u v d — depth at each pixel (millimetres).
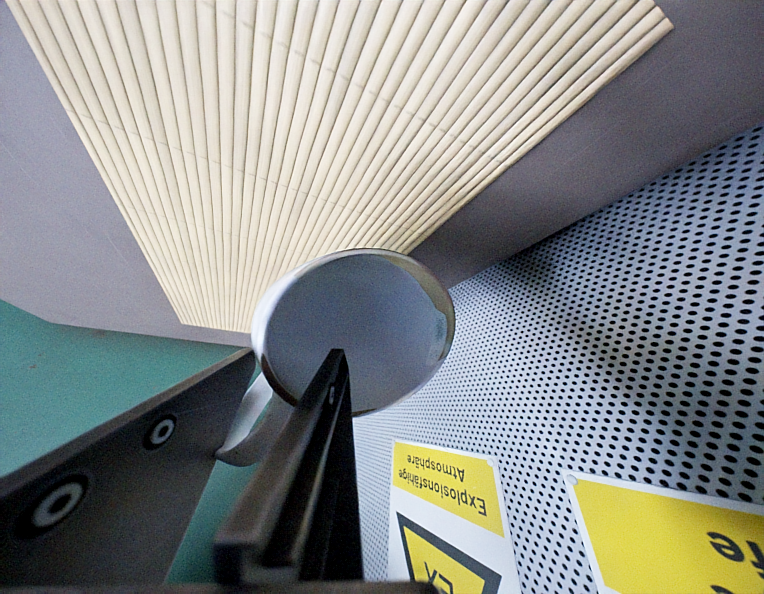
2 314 375
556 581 115
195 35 77
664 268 121
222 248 180
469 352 210
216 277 220
